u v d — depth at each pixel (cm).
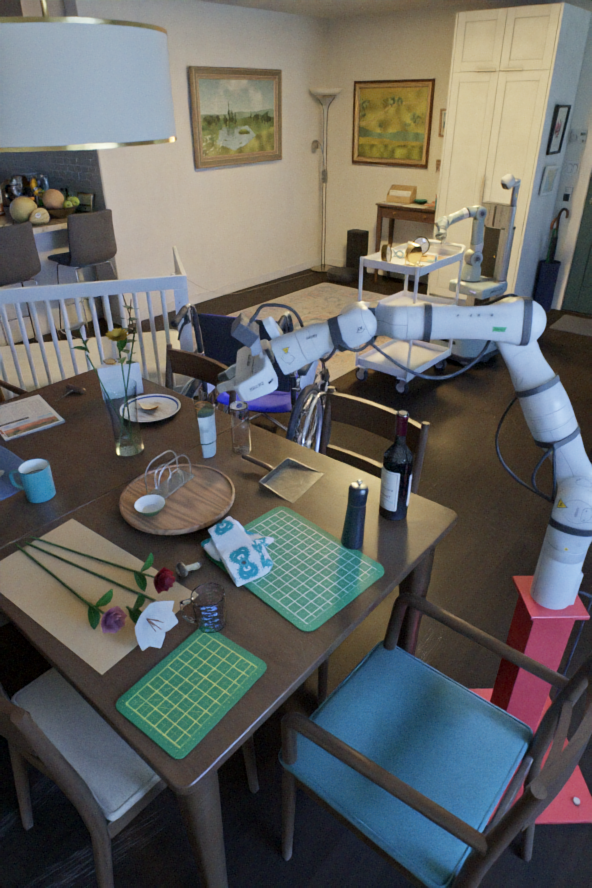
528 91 426.3
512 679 150.1
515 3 460.9
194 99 477.3
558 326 494.5
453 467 307.3
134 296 305.1
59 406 207.8
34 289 291.3
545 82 416.2
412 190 570.5
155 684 107.6
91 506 156.1
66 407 207.1
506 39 421.2
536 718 156.2
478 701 135.9
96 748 126.8
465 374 410.6
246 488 162.6
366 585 129.2
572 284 519.3
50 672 144.7
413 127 554.1
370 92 567.3
